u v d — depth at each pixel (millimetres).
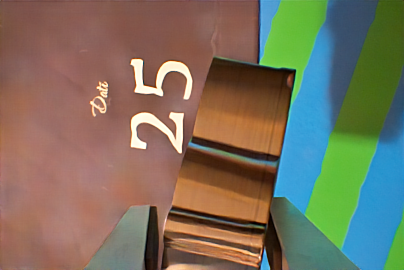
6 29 305
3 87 305
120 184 307
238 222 178
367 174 313
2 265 305
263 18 311
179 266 181
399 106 313
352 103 312
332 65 312
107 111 306
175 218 177
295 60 312
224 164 187
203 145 192
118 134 307
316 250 169
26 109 305
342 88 312
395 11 313
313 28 312
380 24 313
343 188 312
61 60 306
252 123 197
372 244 313
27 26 305
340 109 312
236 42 308
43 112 306
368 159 313
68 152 306
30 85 305
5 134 305
